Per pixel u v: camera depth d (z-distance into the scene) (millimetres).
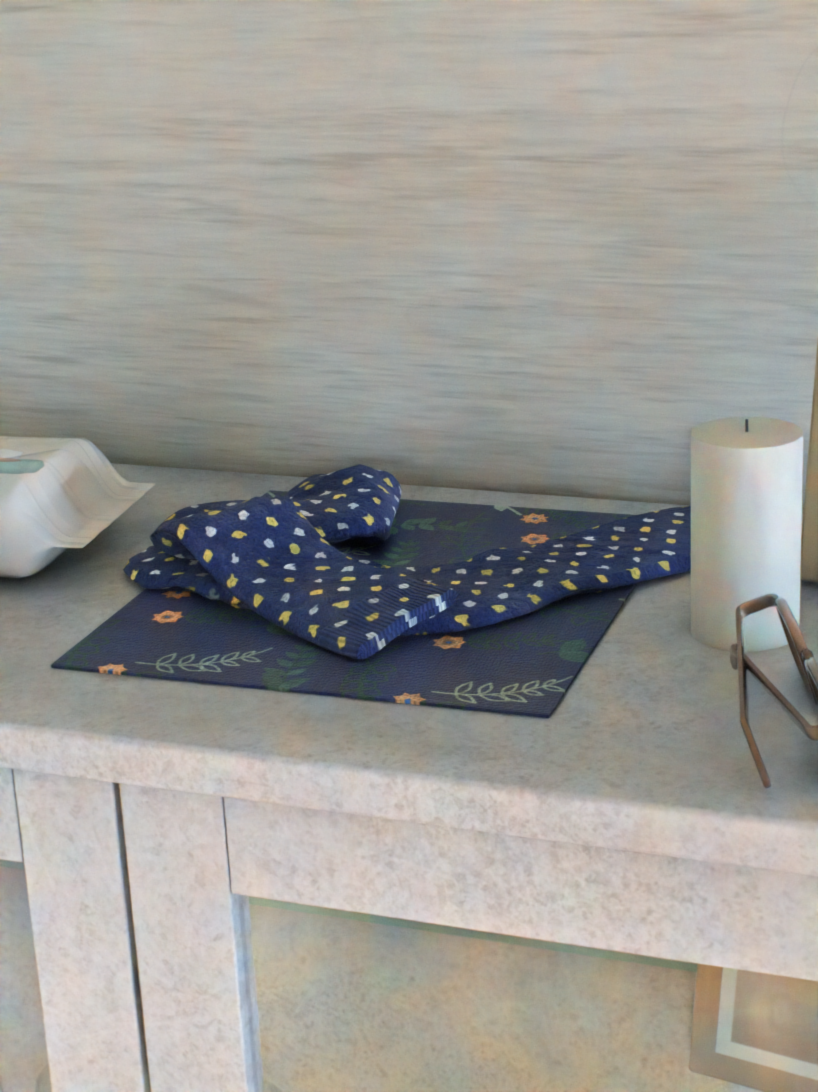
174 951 903
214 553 985
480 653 923
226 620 975
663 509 1071
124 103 1155
